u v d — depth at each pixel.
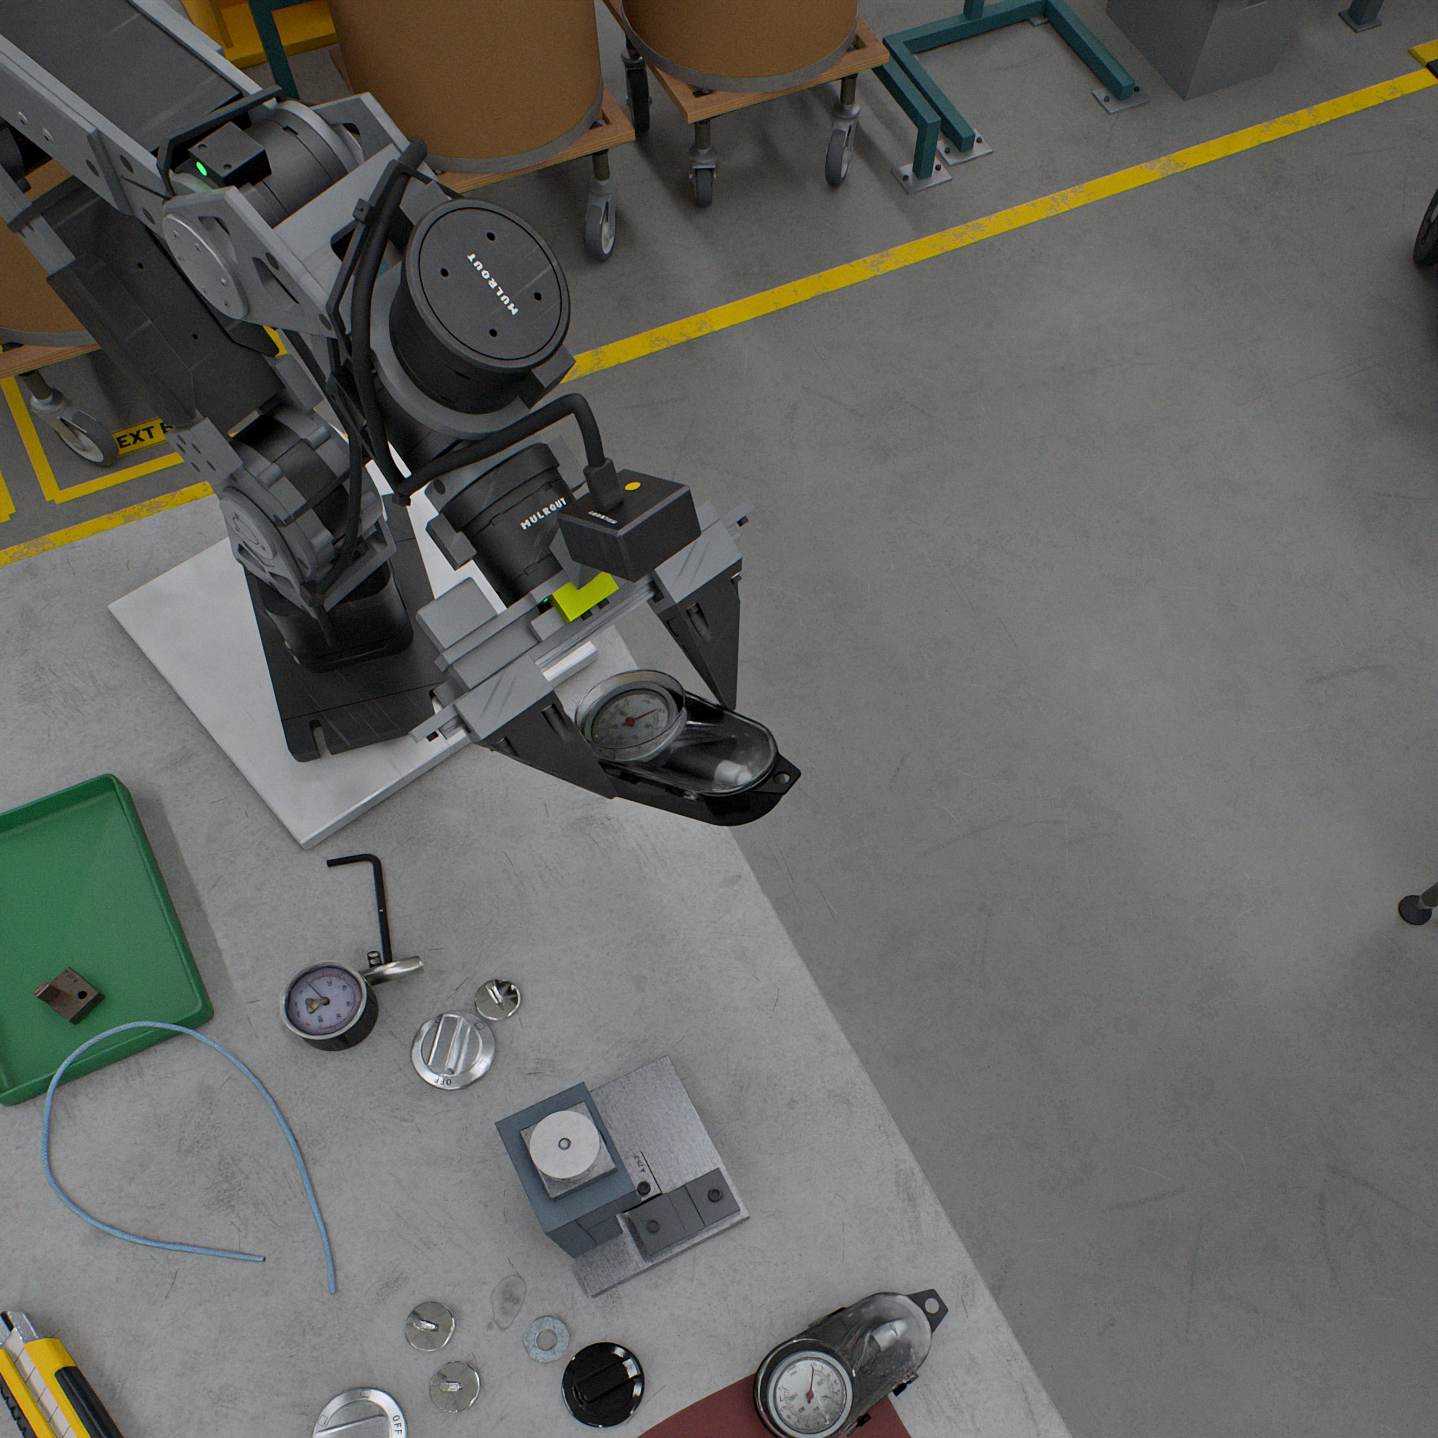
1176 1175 1.632
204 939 0.787
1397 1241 1.615
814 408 2.072
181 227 0.461
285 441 0.681
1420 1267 1.604
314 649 0.809
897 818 1.802
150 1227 0.721
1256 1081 1.684
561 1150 0.601
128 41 0.478
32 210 0.576
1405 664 1.944
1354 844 1.824
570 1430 0.693
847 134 2.179
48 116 0.471
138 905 0.790
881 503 2.008
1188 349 2.162
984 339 2.147
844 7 1.981
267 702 0.835
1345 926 1.775
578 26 1.826
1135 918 1.763
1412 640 1.961
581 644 0.561
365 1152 0.743
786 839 1.781
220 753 0.835
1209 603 1.968
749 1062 0.775
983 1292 0.732
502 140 1.877
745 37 1.932
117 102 0.470
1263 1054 1.699
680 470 2.012
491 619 0.529
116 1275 0.711
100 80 0.471
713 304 2.145
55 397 1.856
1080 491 2.036
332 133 0.472
